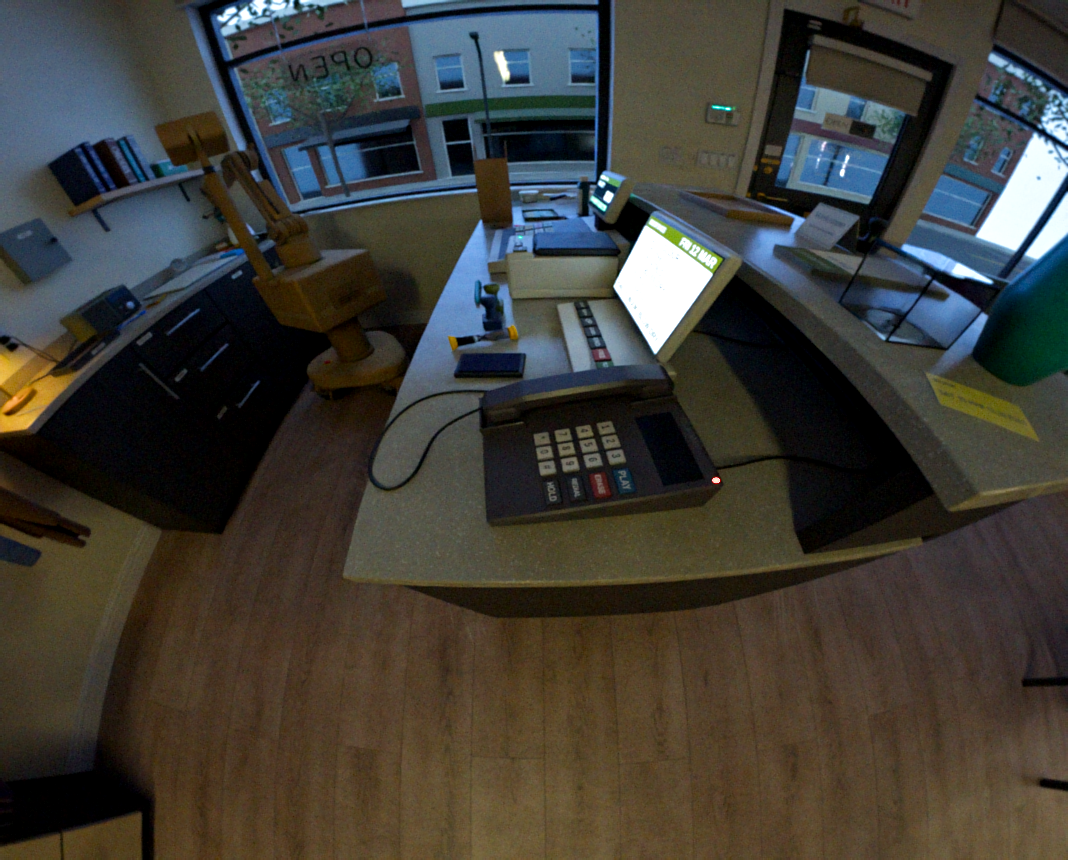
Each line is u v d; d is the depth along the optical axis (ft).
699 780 2.091
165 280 3.983
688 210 1.710
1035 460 0.432
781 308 0.948
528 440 1.222
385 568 1.025
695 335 1.811
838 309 0.823
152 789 1.686
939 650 2.519
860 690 2.444
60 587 2.473
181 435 3.435
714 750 2.292
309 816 1.825
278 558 3.902
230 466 4.220
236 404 4.327
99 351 2.432
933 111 2.347
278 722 2.542
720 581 1.356
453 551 1.061
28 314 2.184
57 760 1.368
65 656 2.197
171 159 1.890
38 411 1.848
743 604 3.316
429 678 2.976
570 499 1.025
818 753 2.071
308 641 3.208
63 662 2.138
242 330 4.344
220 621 3.297
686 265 1.187
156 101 2.355
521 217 3.922
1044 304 0.412
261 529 4.185
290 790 2.013
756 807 1.787
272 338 5.021
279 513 4.353
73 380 2.113
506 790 2.160
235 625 3.278
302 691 2.812
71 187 1.970
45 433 1.886
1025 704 1.691
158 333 3.001
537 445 1.194
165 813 1.504
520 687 2.904
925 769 1.609
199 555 3.898
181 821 1.482
